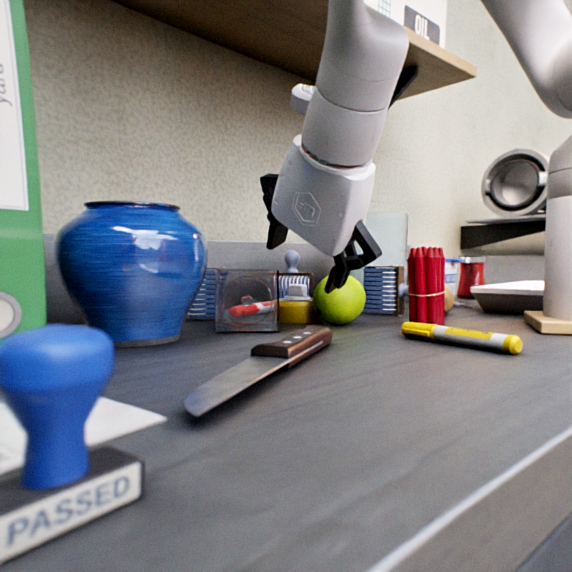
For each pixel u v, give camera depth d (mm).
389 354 462
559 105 628
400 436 252
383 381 362
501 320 710
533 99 1916
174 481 205
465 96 1559
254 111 969
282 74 1018
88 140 749
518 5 592
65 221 729
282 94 1020
